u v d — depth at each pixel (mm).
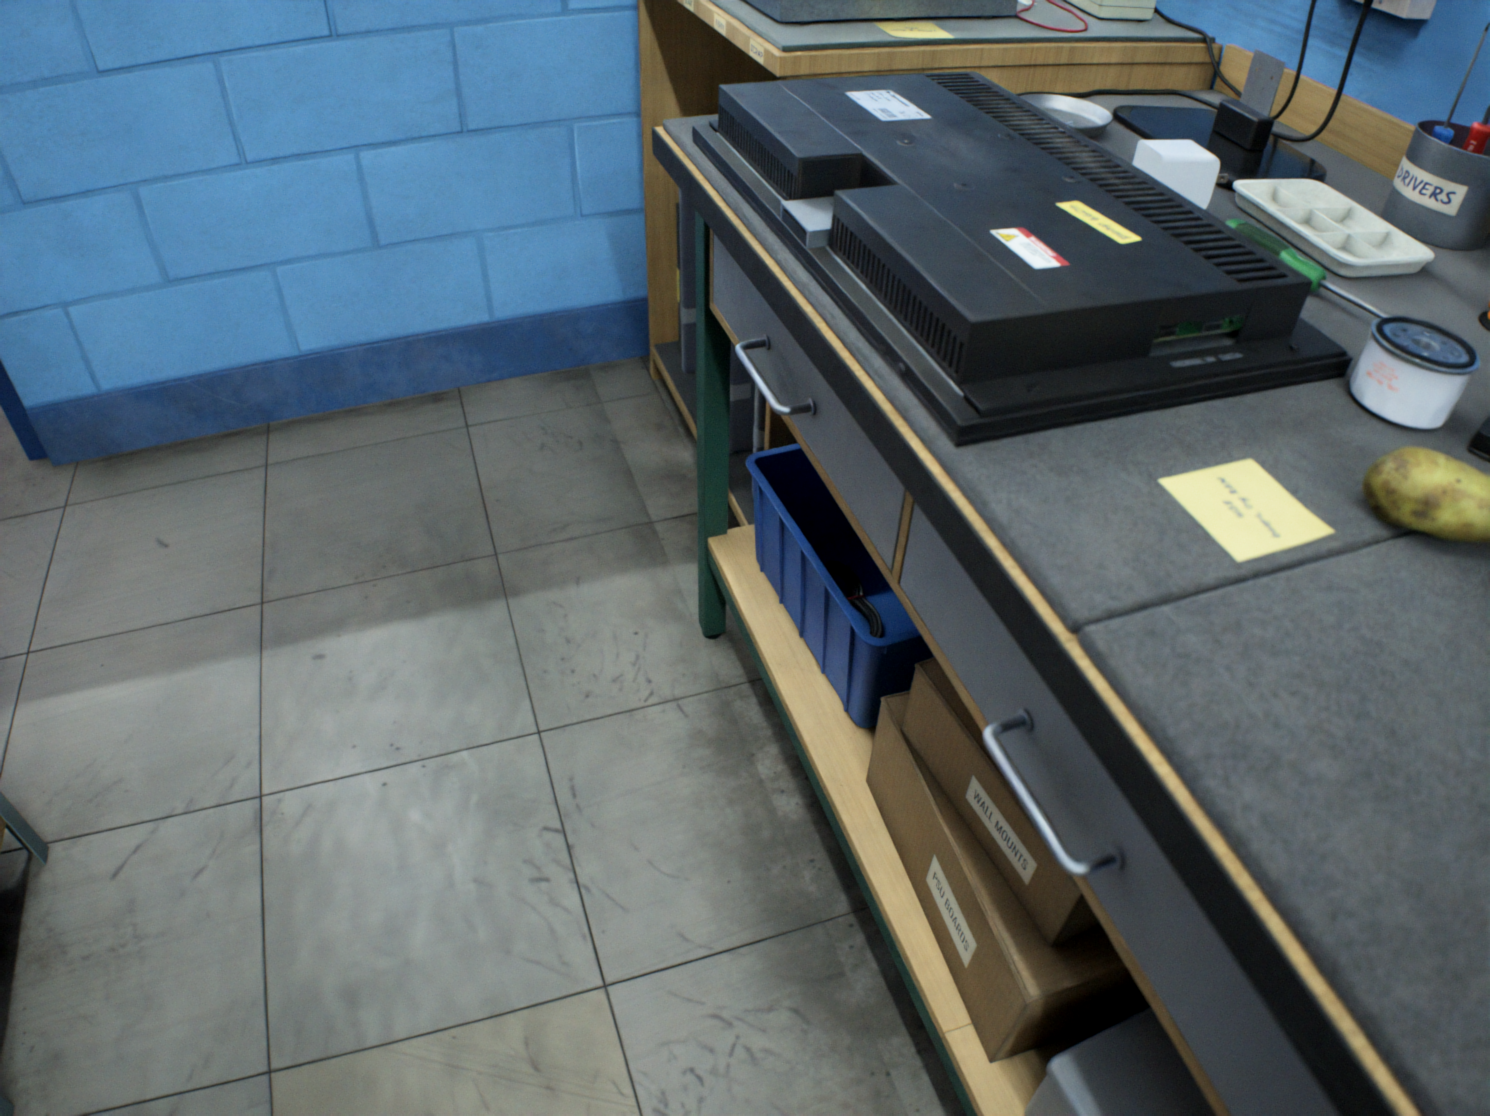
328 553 1694
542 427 1976
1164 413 632
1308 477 586
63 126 1489
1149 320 623
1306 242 824
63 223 1590
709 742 1417
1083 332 612
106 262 1661
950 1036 897
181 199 1638
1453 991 345
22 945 1142
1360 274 797
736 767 1386
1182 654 476
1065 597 504
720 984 1153
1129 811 544
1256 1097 470
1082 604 501
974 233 672
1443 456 527
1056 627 505
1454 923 366
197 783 1338
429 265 1885
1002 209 706
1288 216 870
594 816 1323
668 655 1538
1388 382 617
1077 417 614
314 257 1796
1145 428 619
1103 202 727
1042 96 1066
